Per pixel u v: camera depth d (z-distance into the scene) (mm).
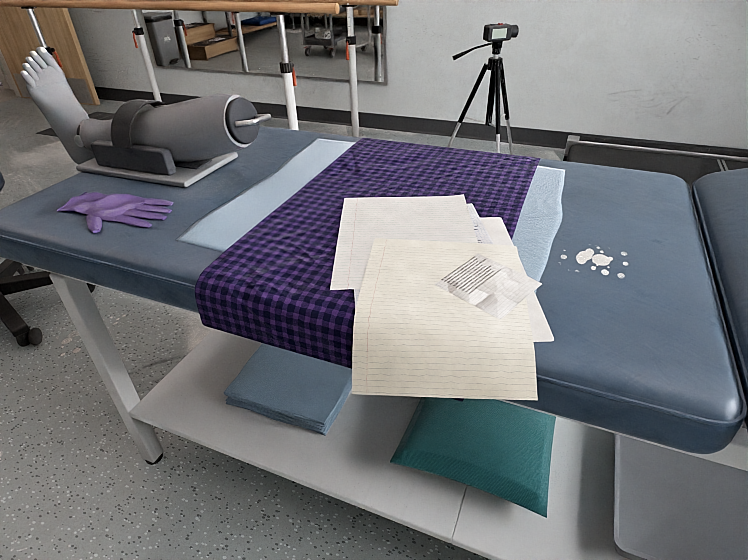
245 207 858
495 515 907
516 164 980
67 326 1736
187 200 889
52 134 3514
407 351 577
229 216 832
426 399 1046
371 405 1128
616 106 2764
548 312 600
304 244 749
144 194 917
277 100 3615
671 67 2564
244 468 1247
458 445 941
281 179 953
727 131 2622
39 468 1266
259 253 731
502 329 576
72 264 790
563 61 2745
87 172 1024
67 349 1637
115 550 1088
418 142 3160
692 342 553
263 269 699
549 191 875
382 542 1085
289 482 1211
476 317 593
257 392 1112
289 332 653
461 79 3016
